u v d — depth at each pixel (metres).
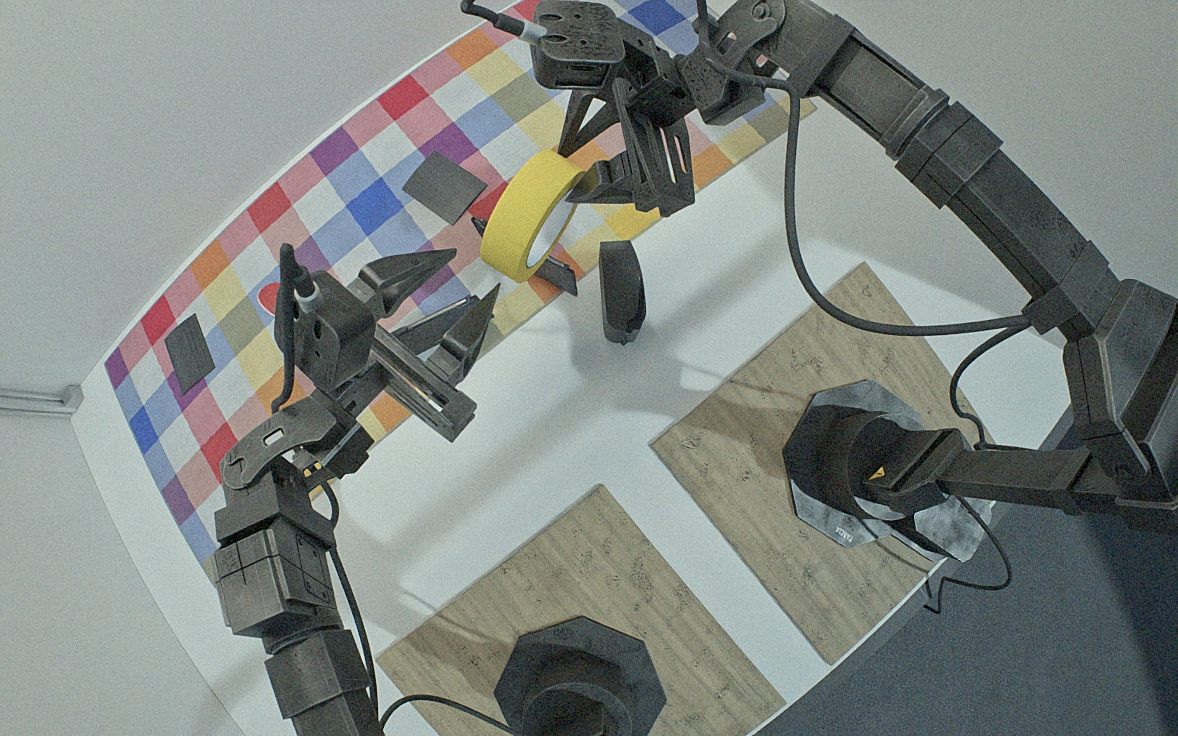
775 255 0.624
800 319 0.605
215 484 0.594
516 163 0.636
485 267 0.622
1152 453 0.150
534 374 0.609
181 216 0.563
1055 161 0.503
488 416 0.604
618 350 0.612
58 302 0.476
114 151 0.407
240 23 0.411
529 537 0.590
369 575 0.584
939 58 0.558
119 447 0.600
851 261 0.623
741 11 0.226
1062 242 0.183
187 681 0.535
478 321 0.331
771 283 0.620
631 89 0.282
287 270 0.173
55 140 0.331
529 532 0.590
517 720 0.548
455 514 0.592
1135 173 0.400
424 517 0.592
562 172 0.354
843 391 0.587
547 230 0.438
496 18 0.208
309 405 0.269
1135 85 0.333
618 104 0.318
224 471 0.246
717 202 0.631
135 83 0.368
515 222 0.349
